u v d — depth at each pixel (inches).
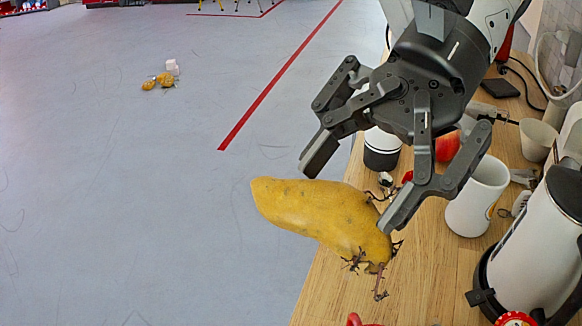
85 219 74.37
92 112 108.66
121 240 70.20
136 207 77.19
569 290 15.33
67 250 67.68
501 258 18.27
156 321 56.93
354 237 10.50
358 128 12.08
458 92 10.15
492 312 18.15
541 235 15.13
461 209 22.83
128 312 57.92
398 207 9.83
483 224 22.72
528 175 27.46
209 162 88.11
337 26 157.83
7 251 66.31
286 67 125.55
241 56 133.91
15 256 65.47
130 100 112.77
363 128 12.15
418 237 23.88
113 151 92.60
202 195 79.77
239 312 58.70
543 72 44.68
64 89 123.43
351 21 163.59
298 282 63.06
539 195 15.65
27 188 82.08
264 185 11.73
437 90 10.43
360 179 28.38
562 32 32.64
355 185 27.90
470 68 9.85
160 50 143.44
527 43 52.53
